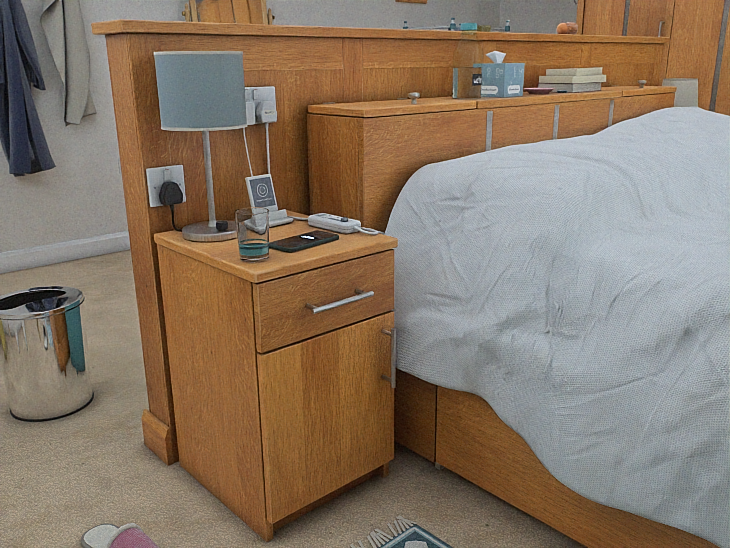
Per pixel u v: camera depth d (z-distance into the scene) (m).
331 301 1.366
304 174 1.784
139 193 1.522
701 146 1.952
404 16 4.685
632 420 1.163
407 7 4.686
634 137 1.958
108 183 3.552
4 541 1.432
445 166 1.627
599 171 1.484
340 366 1.423
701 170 1.695
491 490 1.510
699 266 1.207
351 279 1.390
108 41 1.478
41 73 3.132
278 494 1.381
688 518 1.105
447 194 1.556
